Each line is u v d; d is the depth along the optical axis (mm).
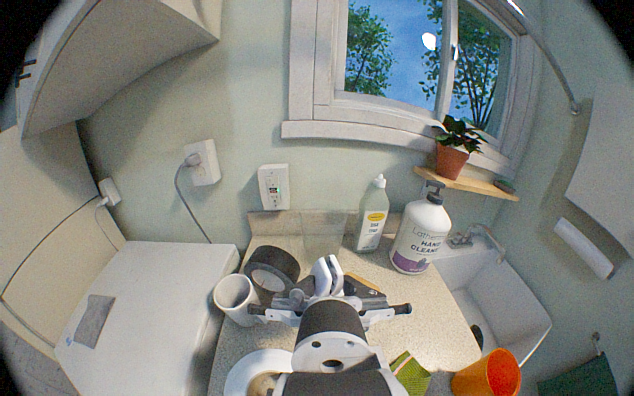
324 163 416
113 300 204
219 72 233
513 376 88
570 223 171
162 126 273
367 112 331
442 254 546
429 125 345
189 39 131
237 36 185
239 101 291
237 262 479
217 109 291
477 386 111
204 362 220
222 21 147
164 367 153
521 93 222
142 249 389
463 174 446
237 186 429
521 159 387
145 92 193
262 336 267
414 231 340
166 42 103
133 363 124
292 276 304
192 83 231
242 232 532
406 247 373
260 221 486
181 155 340
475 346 219
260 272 349
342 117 337
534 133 285
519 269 432
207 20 112
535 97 199
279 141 369
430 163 424
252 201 464
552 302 227
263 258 289
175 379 144
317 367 83
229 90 268
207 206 455
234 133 338
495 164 396
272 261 289
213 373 186
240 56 220
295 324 134
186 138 315
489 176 449
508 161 394
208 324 275
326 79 278
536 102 210
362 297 163
